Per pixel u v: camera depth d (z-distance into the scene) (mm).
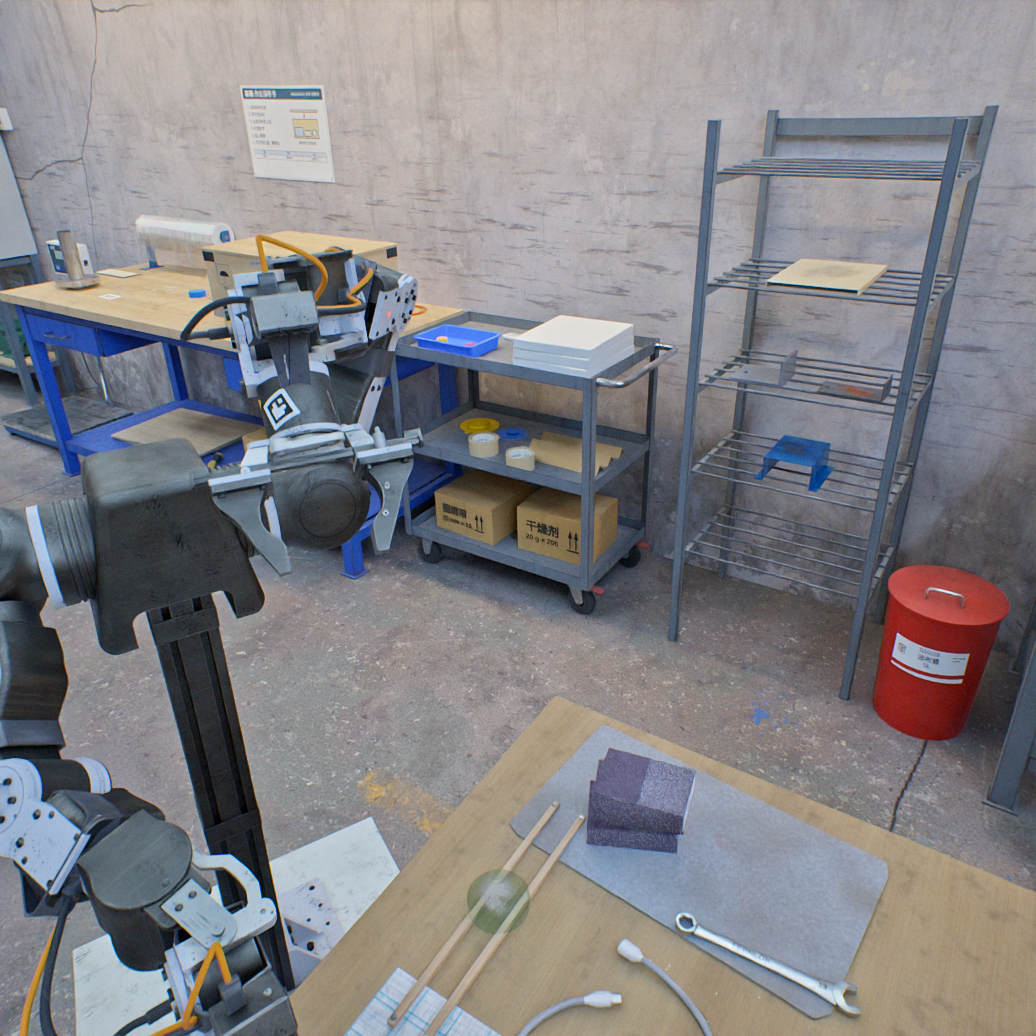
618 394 2898
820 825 967
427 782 2118
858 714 2309
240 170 3458
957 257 2162
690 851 934
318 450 660
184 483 776
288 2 3007
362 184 3146
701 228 2055
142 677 2520
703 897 883
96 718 2366
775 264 2444
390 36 2838
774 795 1007
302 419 625
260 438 3389
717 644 2595
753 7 2223
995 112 2010
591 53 2495
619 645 2599
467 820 982
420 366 3102
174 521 783
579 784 1022
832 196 2294
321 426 629
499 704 2368
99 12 3534
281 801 2077
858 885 894
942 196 1760
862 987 801
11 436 4238
